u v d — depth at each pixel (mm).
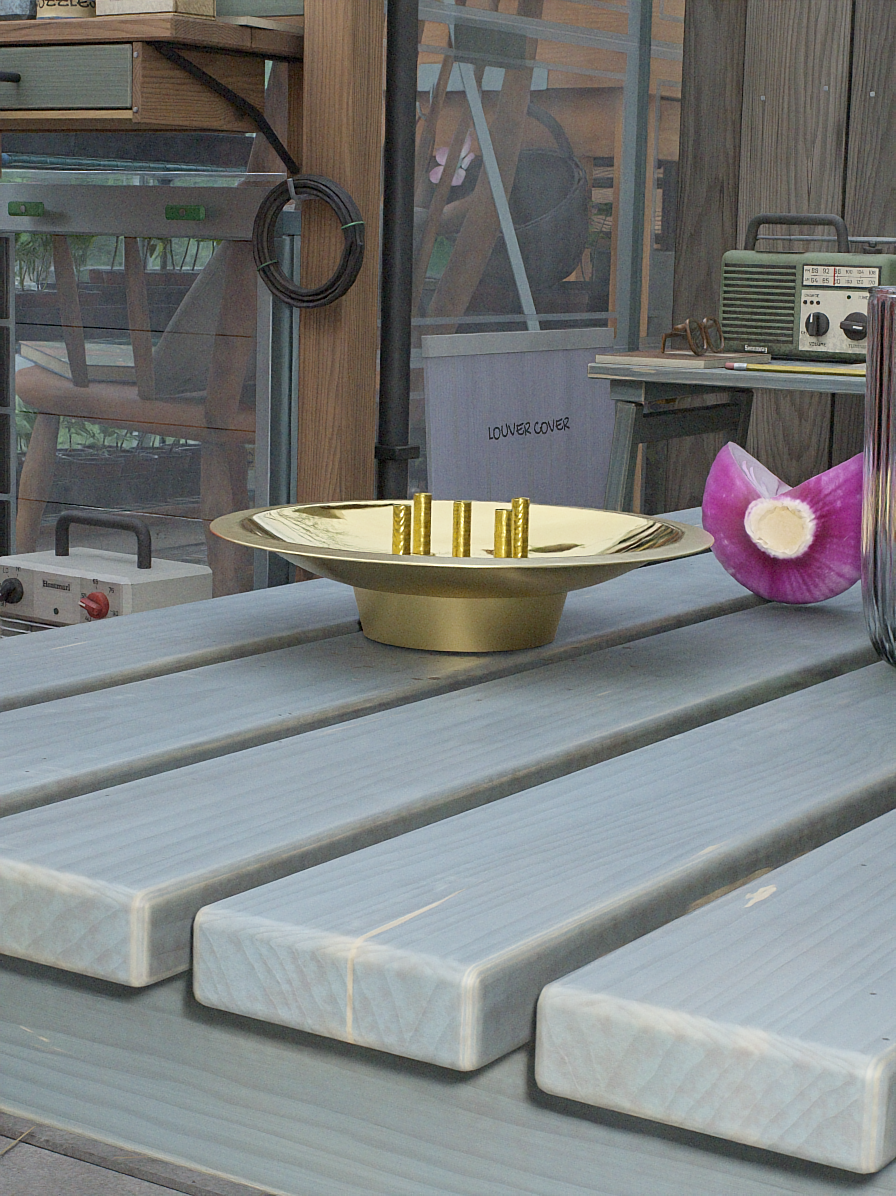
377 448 2427
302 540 809
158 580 2283
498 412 2640
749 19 2820
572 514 843
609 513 834
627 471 2442
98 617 2268
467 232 2933
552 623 774
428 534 803
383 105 3242
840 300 2535
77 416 2775
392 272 2399
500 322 3172
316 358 2338
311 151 2311
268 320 2401
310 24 2293
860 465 848
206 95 2272
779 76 2808
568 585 742
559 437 2757
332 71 2286
